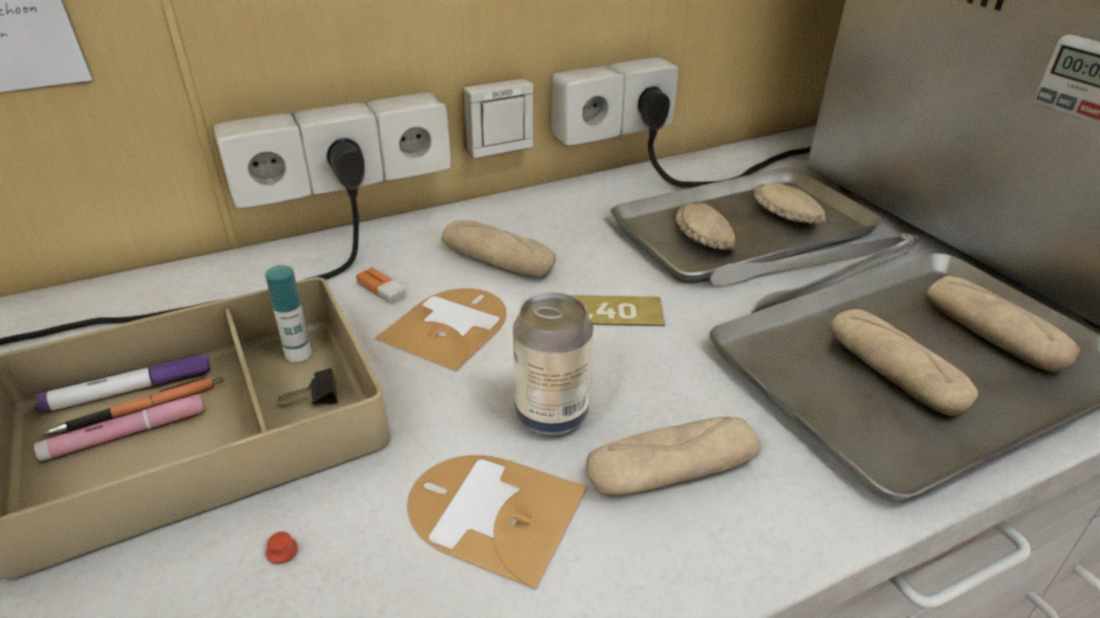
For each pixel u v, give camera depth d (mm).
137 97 772
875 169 945
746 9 1052
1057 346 698
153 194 828
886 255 869
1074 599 992
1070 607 1005
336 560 544
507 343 751
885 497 589
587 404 642
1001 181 803
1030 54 745
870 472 613
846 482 607
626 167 1092
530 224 951
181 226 860
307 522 571
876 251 895
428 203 986
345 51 839
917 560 585
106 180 800
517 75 947
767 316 770
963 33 800
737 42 1075
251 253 888
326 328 762
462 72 912
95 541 542
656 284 841
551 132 1014
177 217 852
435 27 869
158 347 698
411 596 520
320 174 853
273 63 812
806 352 739
